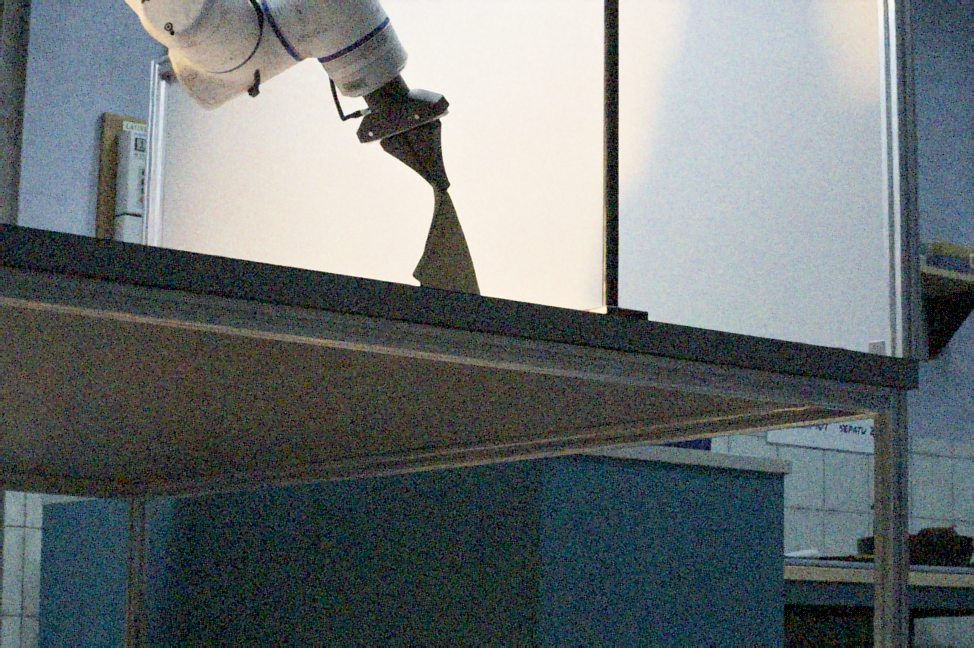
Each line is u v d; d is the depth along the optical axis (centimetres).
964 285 676.4
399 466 343.6
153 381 269.7
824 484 658.0
